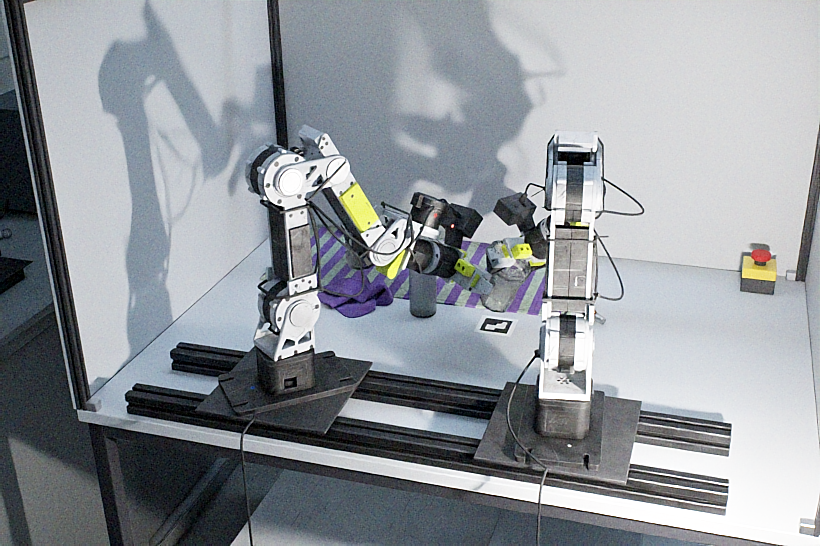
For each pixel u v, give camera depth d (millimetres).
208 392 1783
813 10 1959
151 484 2599
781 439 1636
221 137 2131
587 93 2157
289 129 2399
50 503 2141
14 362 1975
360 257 1682
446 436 1583
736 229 2184
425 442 1569
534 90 2188
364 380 1739
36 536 2106
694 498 1470
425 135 2305
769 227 2161
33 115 1509
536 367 1852
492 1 2135
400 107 2294
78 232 1684
